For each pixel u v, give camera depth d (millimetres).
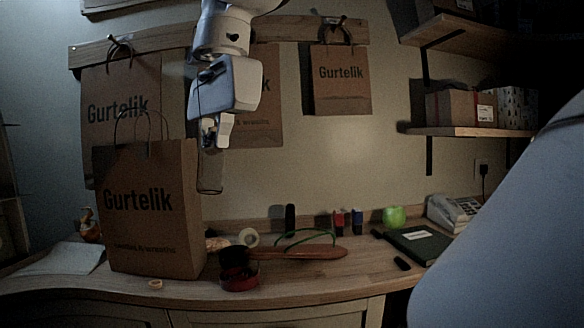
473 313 100
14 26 675
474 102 665
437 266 138
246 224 837
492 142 935
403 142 882
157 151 511
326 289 508
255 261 648
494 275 103
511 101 685
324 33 763
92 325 473
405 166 893
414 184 905
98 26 708
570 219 97
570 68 897
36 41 685
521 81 929
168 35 735
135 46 723
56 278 461
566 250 93
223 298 479
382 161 880
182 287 509
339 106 792
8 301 422
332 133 850
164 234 527
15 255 609
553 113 737
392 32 836
